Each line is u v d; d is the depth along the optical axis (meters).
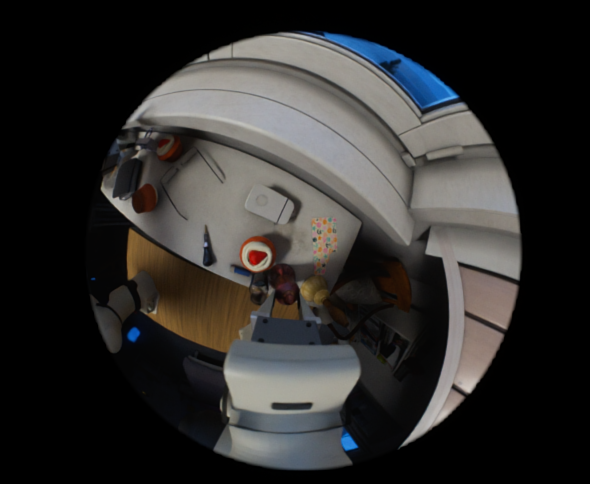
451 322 0.088
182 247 0.219
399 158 0.170
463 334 0.056
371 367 1.219
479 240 0.071
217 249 0.252
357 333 1.544
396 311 0.863
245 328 0.429
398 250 0.460
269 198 0.230
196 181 0.204
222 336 0.412
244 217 0.261
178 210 0.200
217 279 0.381
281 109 0.096
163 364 0.762
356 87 0.070
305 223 0.307
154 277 0.277
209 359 1.129
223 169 0.221
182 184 0.190
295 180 0.280
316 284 0.316
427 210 0.150
